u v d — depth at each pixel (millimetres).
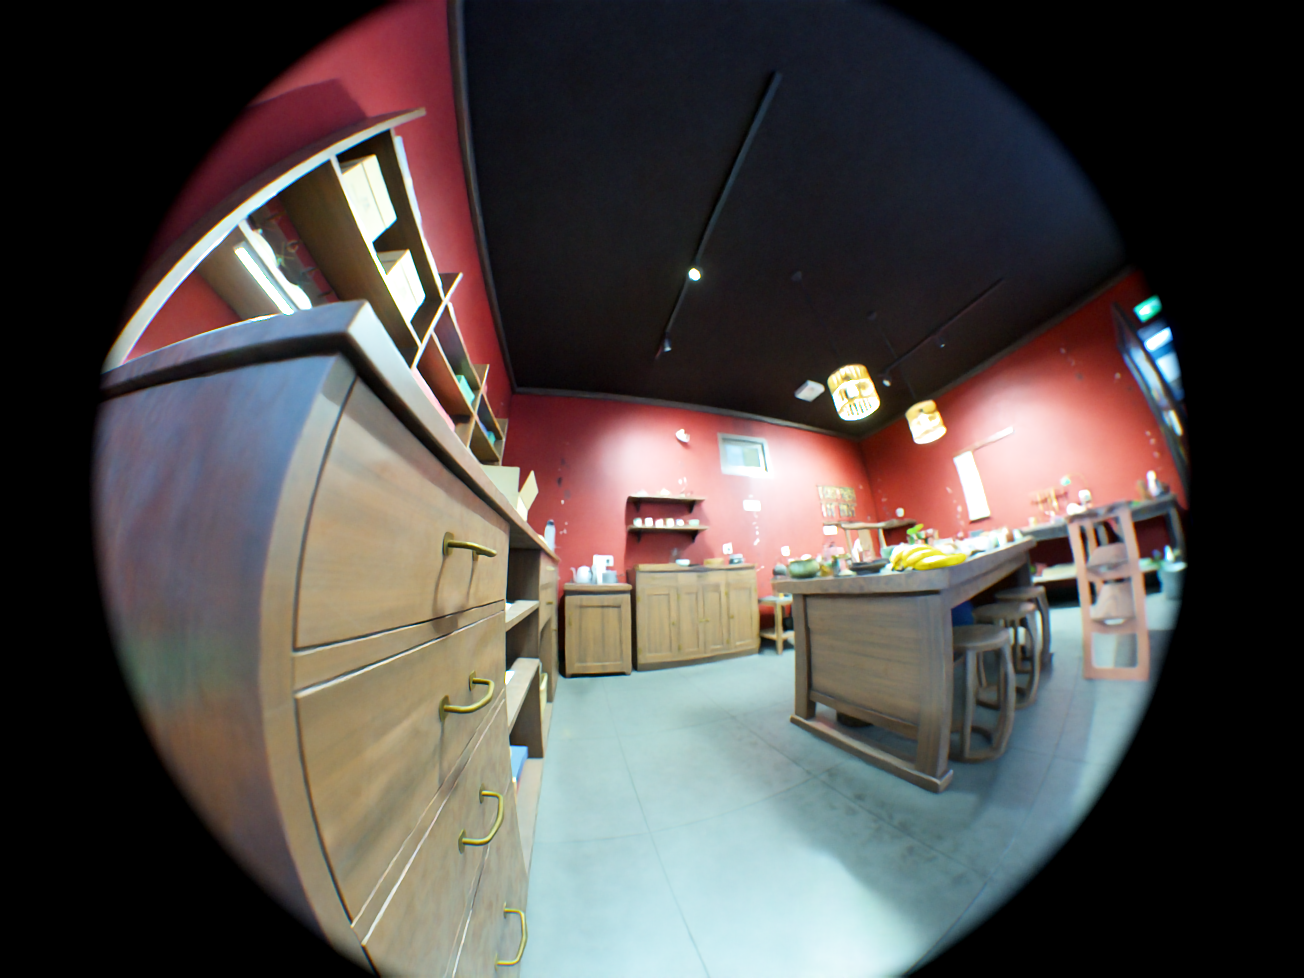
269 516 65
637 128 806
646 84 602
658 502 2851
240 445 65
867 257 1327
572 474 2738
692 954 155
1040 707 389
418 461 185
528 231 1317
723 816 539
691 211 1248
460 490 272
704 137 836
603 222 1316
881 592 713
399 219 510
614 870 369
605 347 2389
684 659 2079
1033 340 1305
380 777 92
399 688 138
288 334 74
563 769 790
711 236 1398
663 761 859
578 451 2823
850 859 286
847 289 1617
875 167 772
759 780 679
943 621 534
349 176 268
